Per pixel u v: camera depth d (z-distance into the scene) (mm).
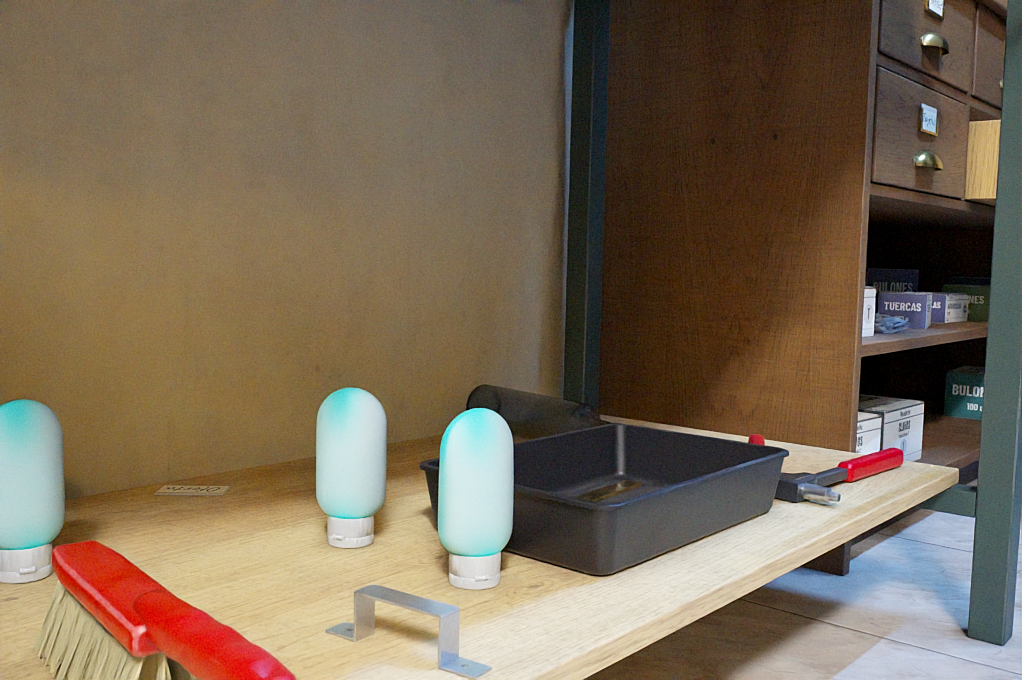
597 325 1483
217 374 1069
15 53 885
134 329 992
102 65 947
